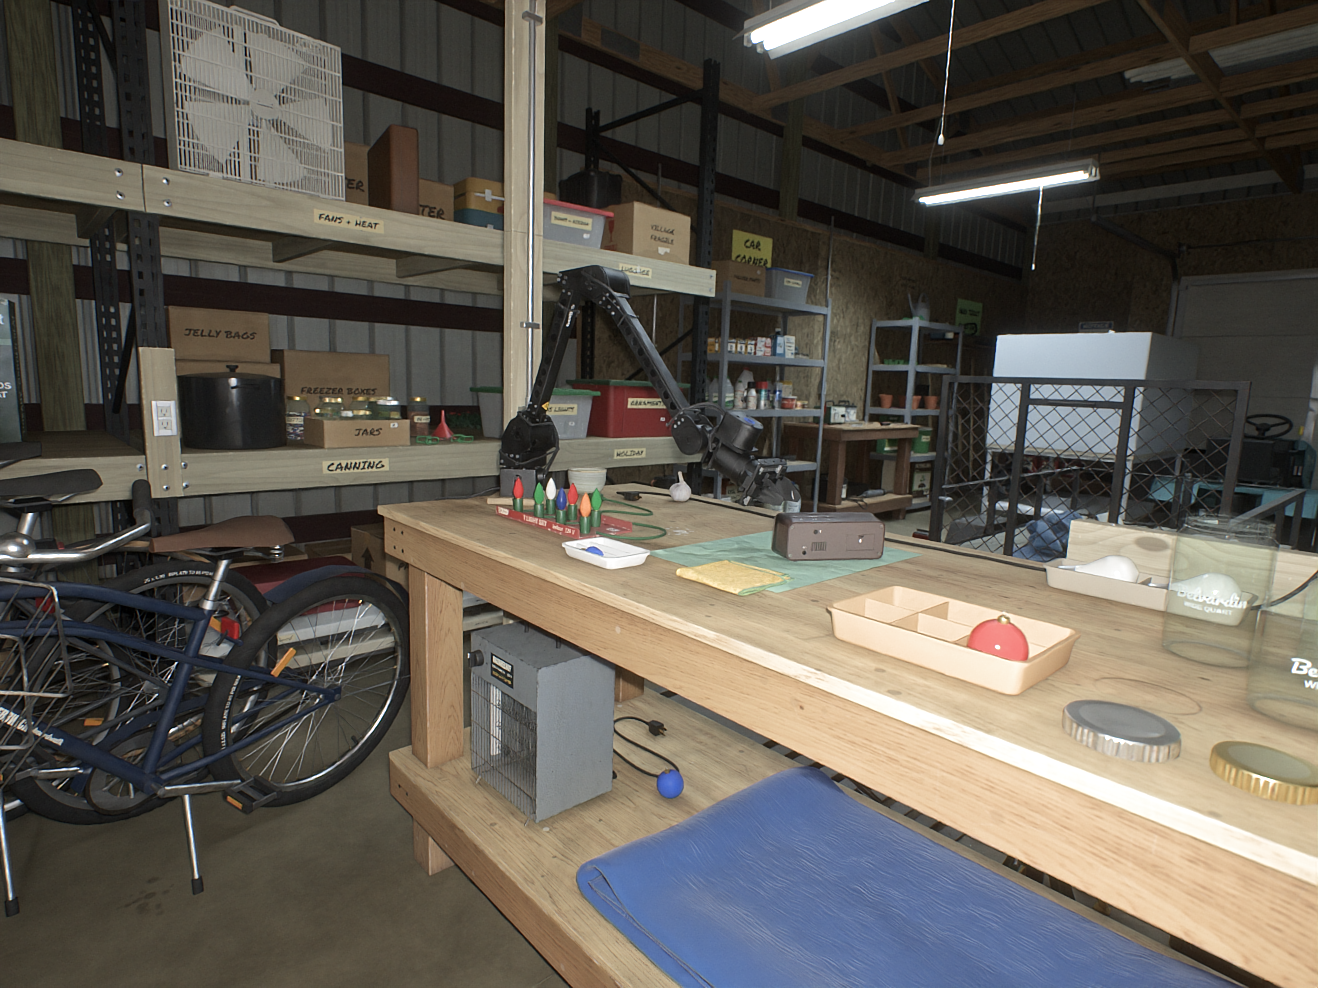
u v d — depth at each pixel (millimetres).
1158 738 614
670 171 5161
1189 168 7622
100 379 3216
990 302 8497
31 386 3080
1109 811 587
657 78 4974
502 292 4154
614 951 1152
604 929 1197
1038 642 841
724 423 1372
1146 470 7184
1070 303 8784
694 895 1226
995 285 8523
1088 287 8629
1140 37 6316
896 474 6608
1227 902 533
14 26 2794
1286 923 509
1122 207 8433
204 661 1616
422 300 4134
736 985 1037
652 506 1750
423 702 1655
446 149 4107
